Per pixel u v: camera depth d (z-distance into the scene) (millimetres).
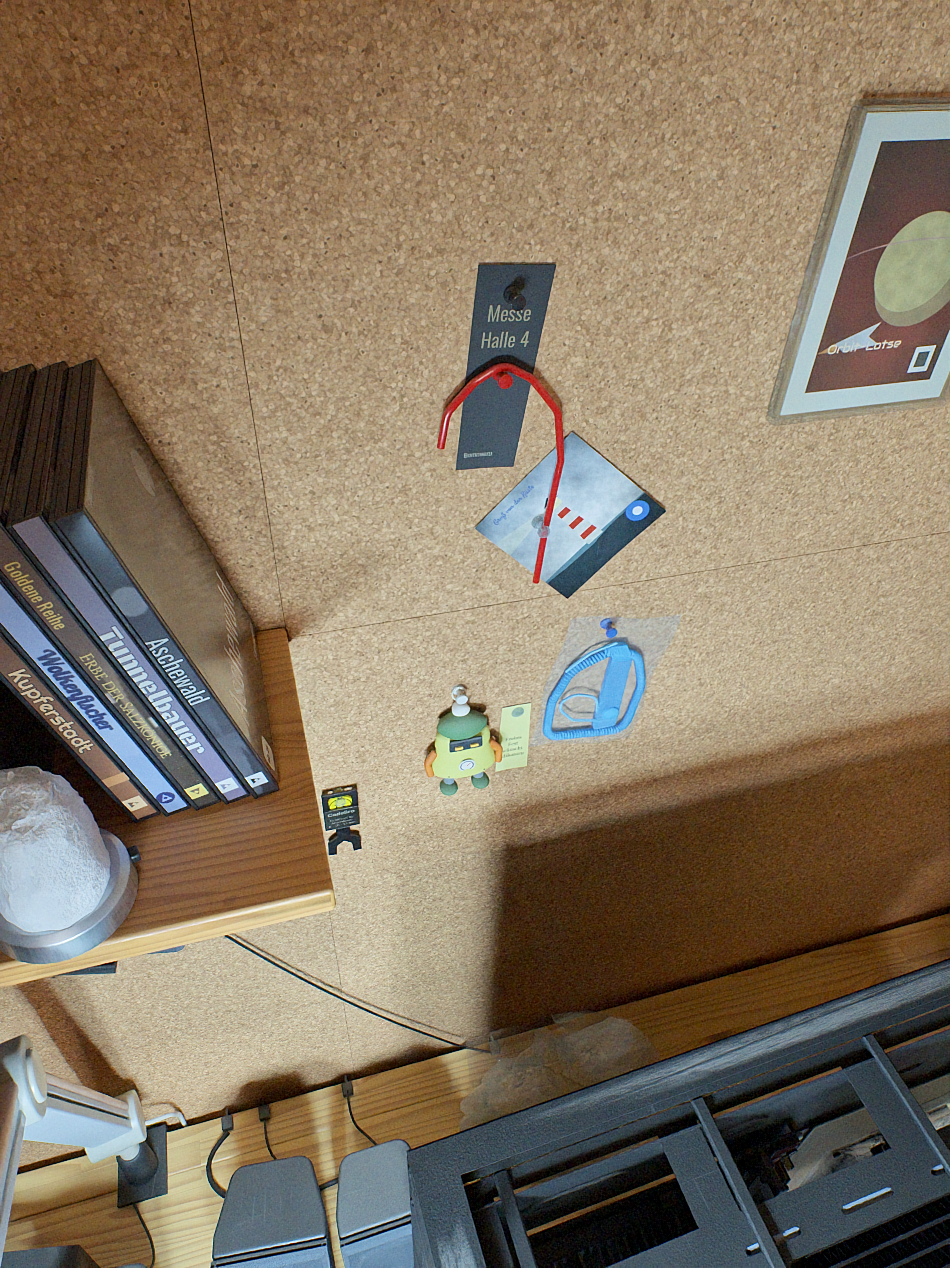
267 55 362
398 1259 793
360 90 379
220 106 368
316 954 833
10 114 350
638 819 837
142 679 383
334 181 400
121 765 413
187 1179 929
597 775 769
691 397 534
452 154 406
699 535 612
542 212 435
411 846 760
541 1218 520
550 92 401
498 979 975
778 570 659
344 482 504
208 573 480
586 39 391
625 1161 498
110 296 404
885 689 809
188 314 419
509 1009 1035
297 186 397
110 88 354
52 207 375
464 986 963
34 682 368
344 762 663
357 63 372
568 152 420
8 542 323
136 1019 818
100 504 345
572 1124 481
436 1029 1015
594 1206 923
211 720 411
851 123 450
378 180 404
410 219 420
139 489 408
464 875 815
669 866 915
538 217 436
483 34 378
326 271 425
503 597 598
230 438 467
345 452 492
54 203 374
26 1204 907
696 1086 499
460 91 390
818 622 715
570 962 998
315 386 461
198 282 411
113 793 425
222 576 511
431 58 379
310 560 533
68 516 323
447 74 384
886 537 670
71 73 347
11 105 348
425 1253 482
